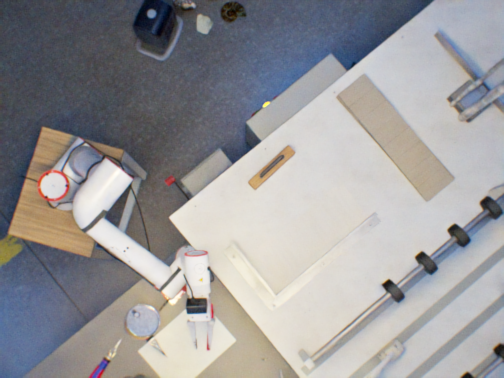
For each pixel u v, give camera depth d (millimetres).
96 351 2993
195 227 2929
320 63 3045
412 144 2946
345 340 2879
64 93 4008
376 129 2954
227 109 4000
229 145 3978
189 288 2620
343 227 2927
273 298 2894
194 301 2628
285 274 2907
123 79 4017
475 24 3024
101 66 4025
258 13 4060
